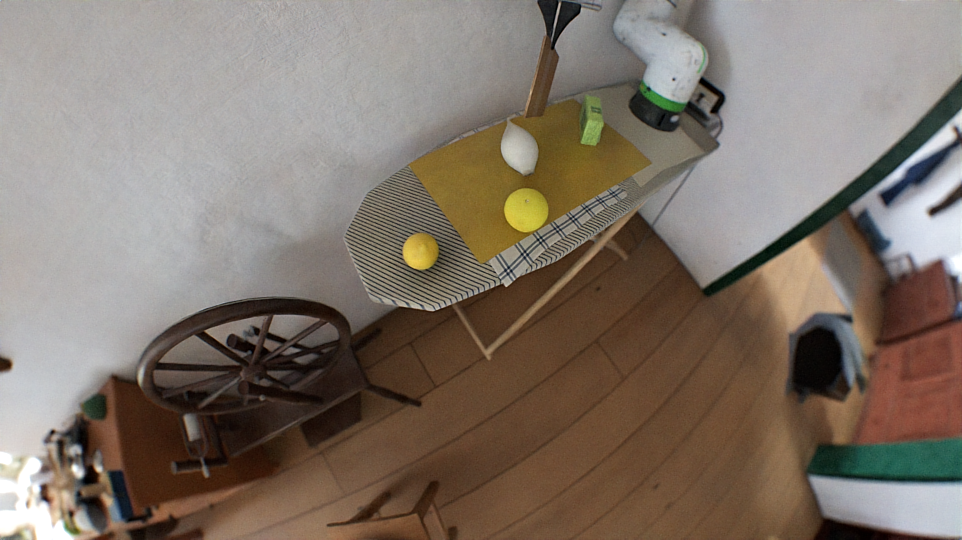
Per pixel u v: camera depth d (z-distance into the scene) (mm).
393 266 460
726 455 960
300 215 592
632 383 1156
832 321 847
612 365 1194
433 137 656
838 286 1284
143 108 193
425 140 650
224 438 668
